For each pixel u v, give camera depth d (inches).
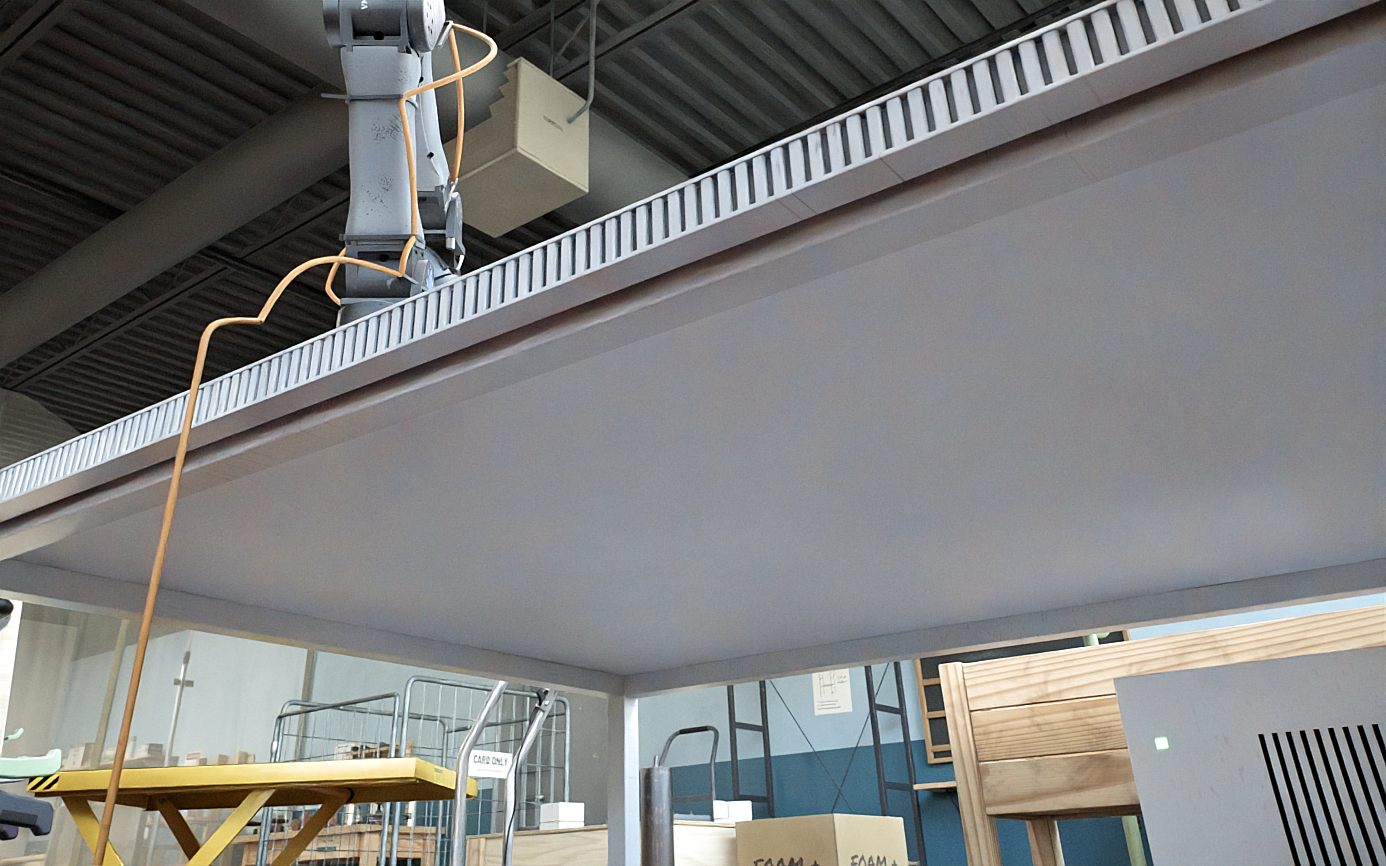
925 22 204.82
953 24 203.51
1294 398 40.14
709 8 198.00
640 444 42.57
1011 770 74.45
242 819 82.60
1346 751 34.77
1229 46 21.66
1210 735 37.06
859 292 32.21
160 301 253.42
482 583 60.22
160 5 196.03
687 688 82.74
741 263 27.94
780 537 54.13
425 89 39.79
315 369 34.37
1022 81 23.33
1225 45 21.63
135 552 53.13
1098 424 41.90
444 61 158.50
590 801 260.83
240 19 144.92
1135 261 31.08
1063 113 23.37
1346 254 31.06
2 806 65.17
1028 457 44.91
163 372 326.80
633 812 81.75
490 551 54.86
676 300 29.18
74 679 417.38
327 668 327.00
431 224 47.21
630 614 67.76
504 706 278.28
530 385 37.40
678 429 41.30
